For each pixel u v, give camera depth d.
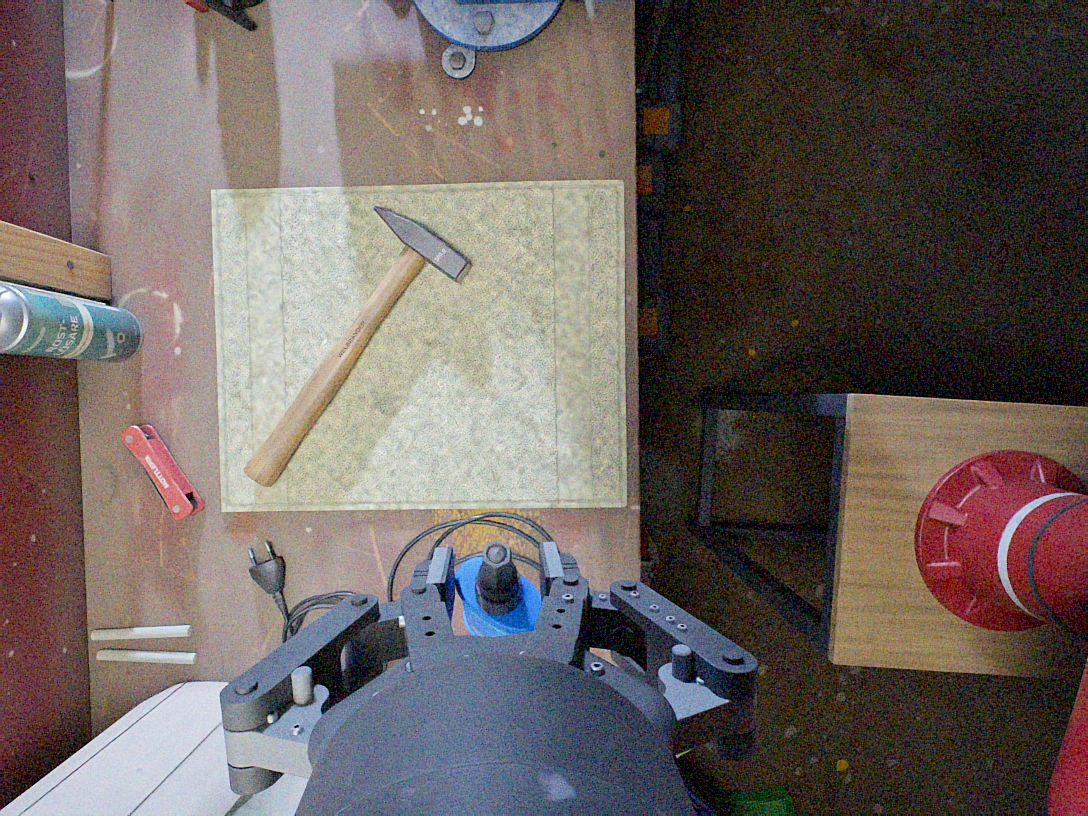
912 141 1.460
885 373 1.479
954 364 1.475
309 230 0.614
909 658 0.719
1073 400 1.474
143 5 0.614
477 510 0.625
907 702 1.504
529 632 0.175
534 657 0.114
